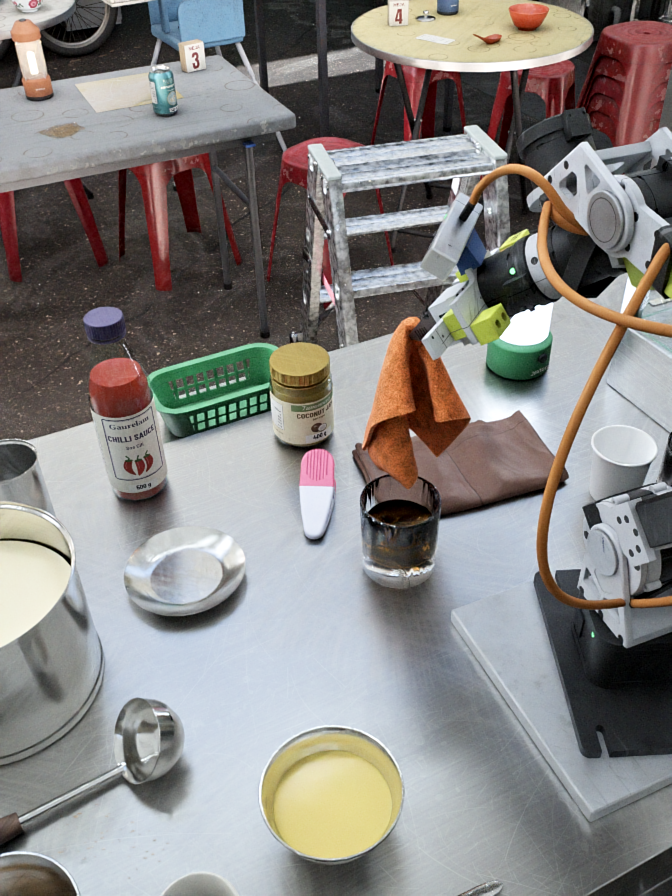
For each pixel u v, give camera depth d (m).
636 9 4.989
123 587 0.961
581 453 1.116
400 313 3.000
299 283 3.169
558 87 3.483
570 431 0.569
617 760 0.774
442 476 1.069
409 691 0.853
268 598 0.945
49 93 2.499
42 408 2.633
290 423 1.106
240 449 1.135
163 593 0.947
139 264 3.302
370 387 1.232
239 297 3.103
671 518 0.664
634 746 0.773
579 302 0.586
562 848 0.733
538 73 3.496
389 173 2.023
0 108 2.454
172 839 0.746
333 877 0.719
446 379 0.876
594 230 0.654
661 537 0.682
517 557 0.983
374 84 4.800
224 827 0.753
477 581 0.957
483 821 0.752
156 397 1.182
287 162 2.875
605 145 4.075
